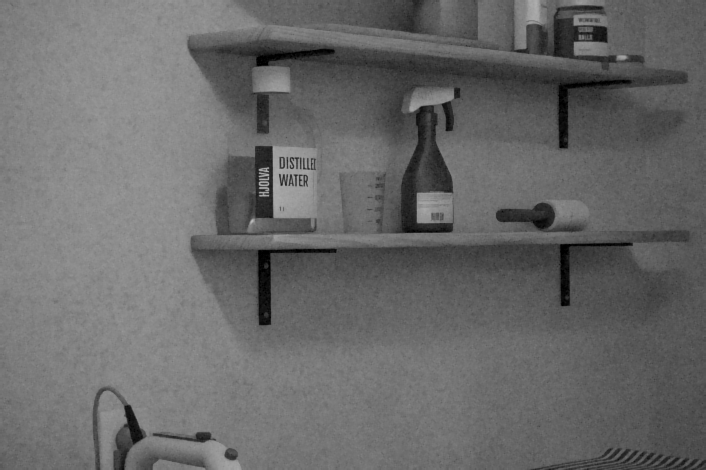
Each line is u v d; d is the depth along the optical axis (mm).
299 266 2494
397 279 2650
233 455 1942
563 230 2789
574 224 2794
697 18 3074
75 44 2201
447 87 2582
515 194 2867
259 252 2430
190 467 2339
